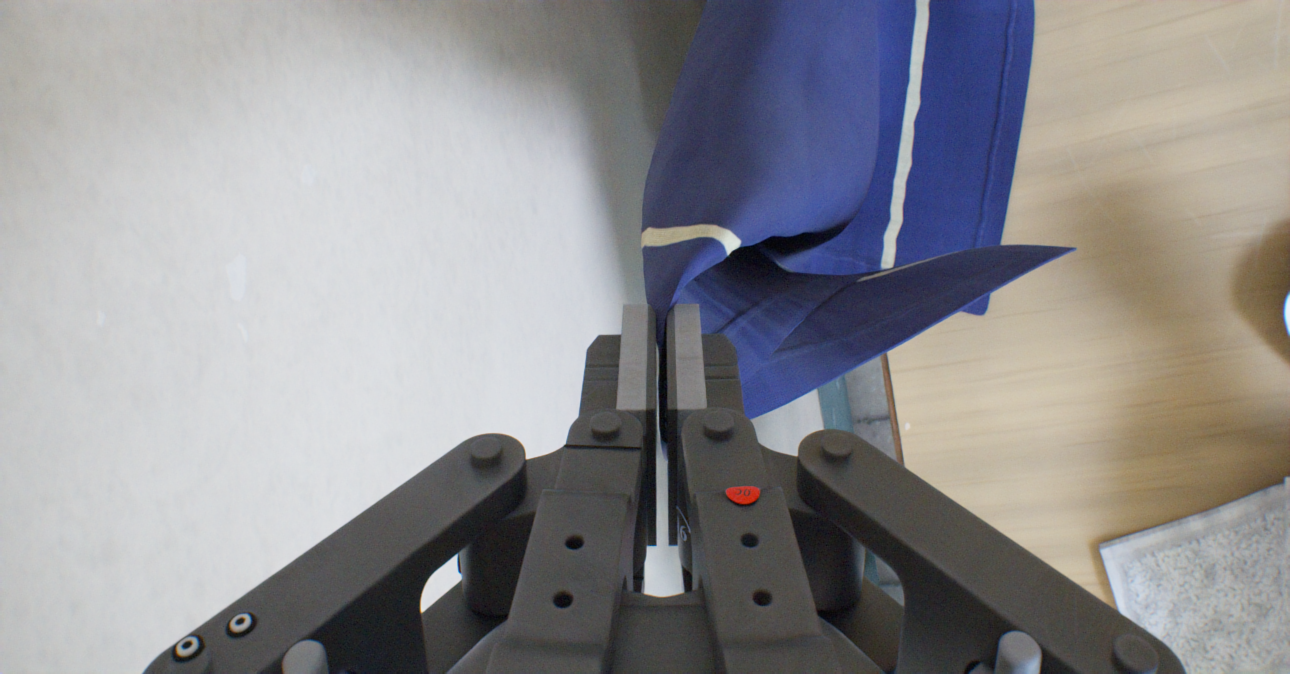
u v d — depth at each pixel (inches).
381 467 15.59
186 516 12.01
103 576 10.87
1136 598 15.93
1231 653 15.56
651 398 6.07
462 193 18.71
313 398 14.34
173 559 11.76
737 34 11.33
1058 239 15.11
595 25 25.46
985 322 15.86
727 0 12.61
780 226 8.68
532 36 22.12
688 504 5.29
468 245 18.70
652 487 6.17
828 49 11.40
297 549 13.69
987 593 4.52
